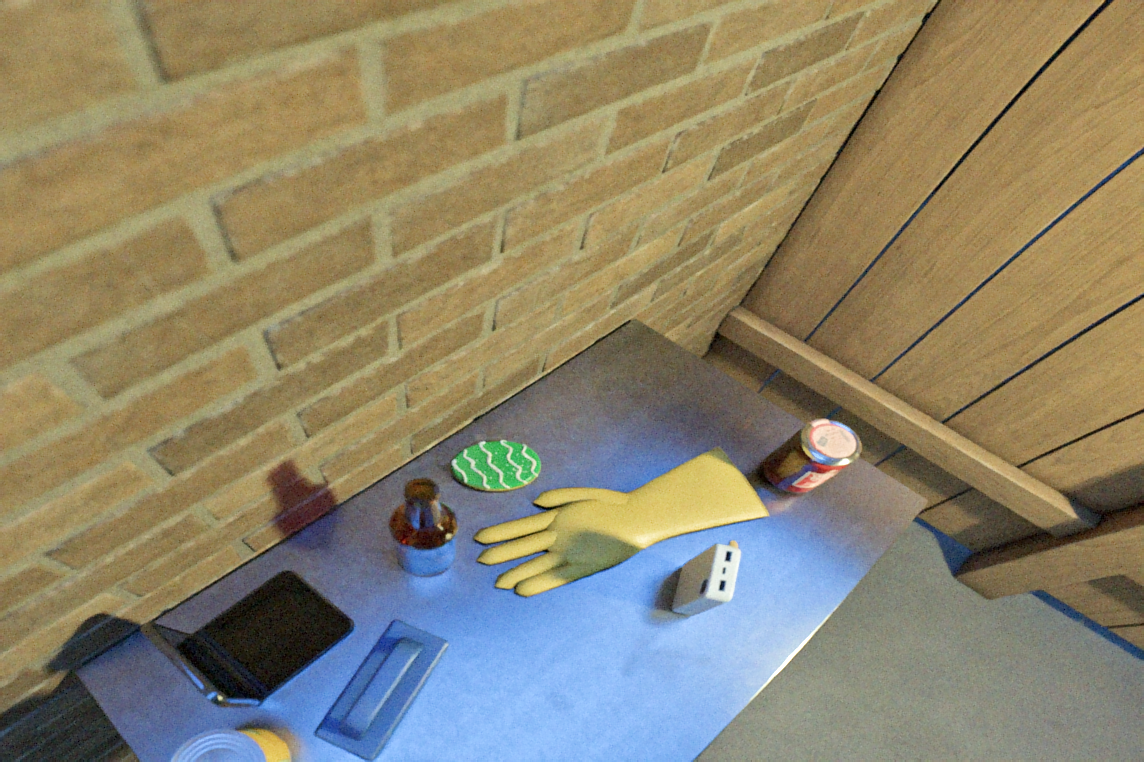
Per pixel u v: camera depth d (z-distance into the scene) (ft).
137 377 1.280
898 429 4.267
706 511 2.483
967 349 3.676
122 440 1.391
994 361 3.598
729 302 4.474
